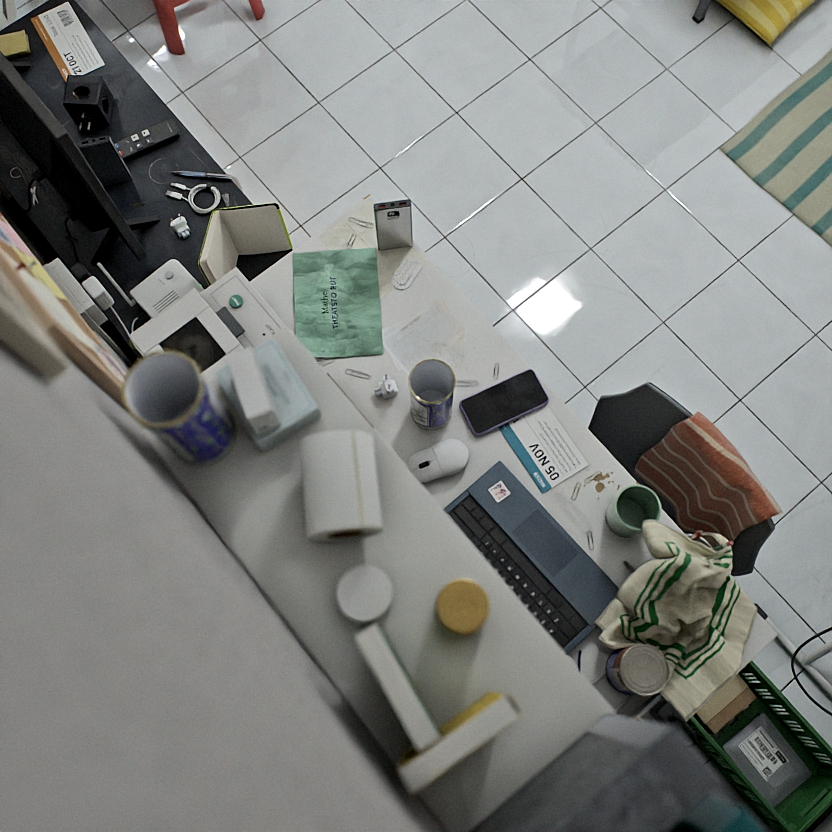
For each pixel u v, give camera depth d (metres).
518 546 1.473
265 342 0.973
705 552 1.368
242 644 0.562
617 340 2.398
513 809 0.798
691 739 2.104
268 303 1.623
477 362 1.585
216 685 0.406
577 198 2.525
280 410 0.950
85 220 1.742
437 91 2.633
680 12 2.705
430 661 0.906
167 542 0.586
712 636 1.407
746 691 2.047
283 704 0.538
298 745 0.485
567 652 1.423
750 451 2.305
